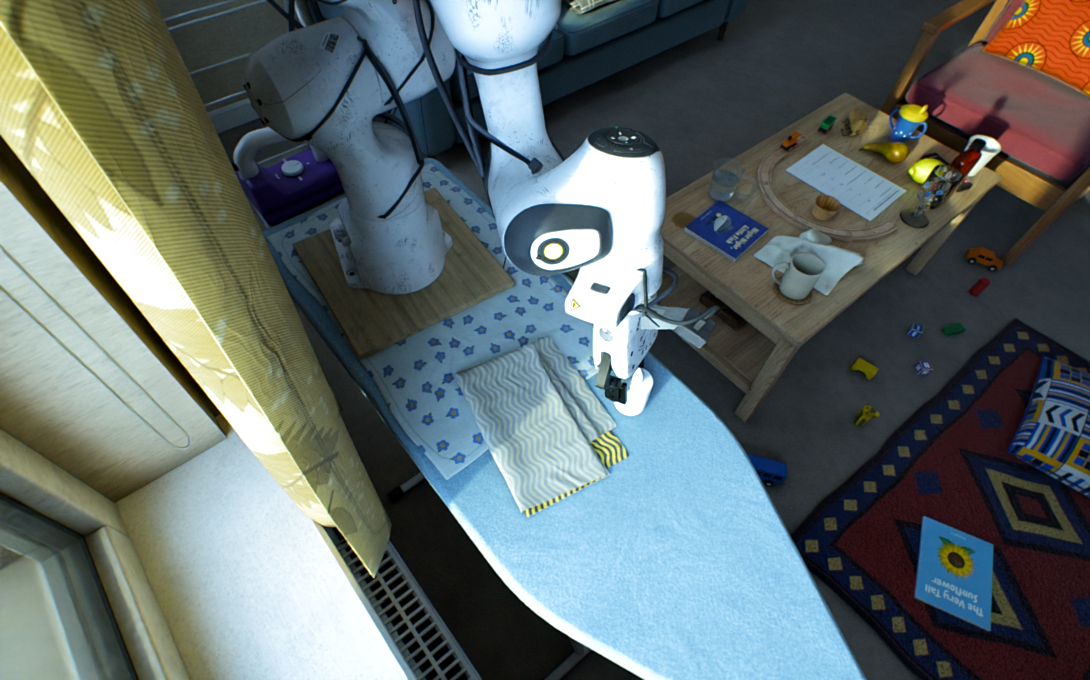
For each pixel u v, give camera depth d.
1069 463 1.671
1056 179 2.033
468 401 0.832
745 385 1.757
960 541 1.620
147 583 0.665
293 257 0.997
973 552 1.604
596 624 0.682
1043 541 1.636
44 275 0.501
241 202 0.335
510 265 0.998
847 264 1.565
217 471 0.756
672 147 2.619
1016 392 1.915
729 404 1.870
